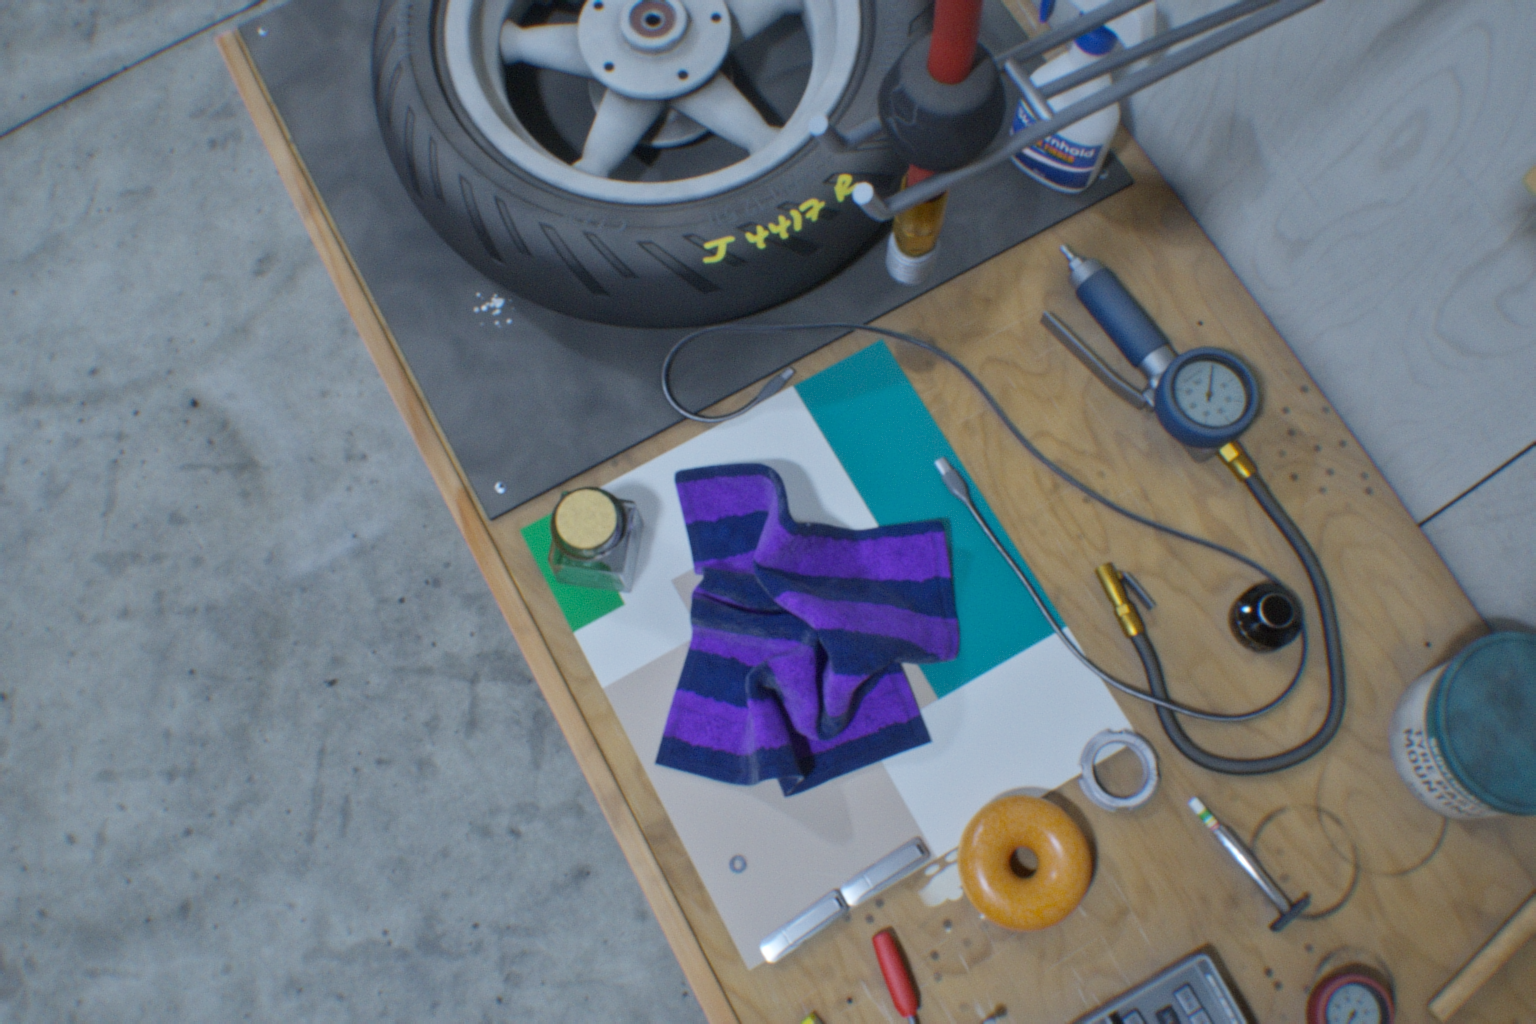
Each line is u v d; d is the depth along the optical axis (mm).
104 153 2177
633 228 986
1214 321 1098
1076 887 925
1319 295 1024
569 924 1802
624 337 1091
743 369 1082
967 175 522
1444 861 965
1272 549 1038
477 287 1106
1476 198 816
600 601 1028
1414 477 1023
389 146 1046
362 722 1887
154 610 1939
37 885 1820
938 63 473
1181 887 962
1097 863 968
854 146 527
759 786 985
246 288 2097
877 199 501
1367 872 963
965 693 1004
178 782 1863
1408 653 1012
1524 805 883
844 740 990
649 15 1060
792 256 1009
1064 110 528
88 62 2235
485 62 1075
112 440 2021
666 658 1014
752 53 1173
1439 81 795
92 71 2229
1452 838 970
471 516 1052
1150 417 1073
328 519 1979
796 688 955
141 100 2208
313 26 1187
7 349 2070
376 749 1876
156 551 1967
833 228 1014
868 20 1052
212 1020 1766
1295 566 1034
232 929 1803
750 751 973
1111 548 1040
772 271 1012
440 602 1940
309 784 1862
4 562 1963
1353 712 999
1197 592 1028
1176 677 1008
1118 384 1054
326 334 2071
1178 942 950
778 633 985
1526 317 825
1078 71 543
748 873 966
